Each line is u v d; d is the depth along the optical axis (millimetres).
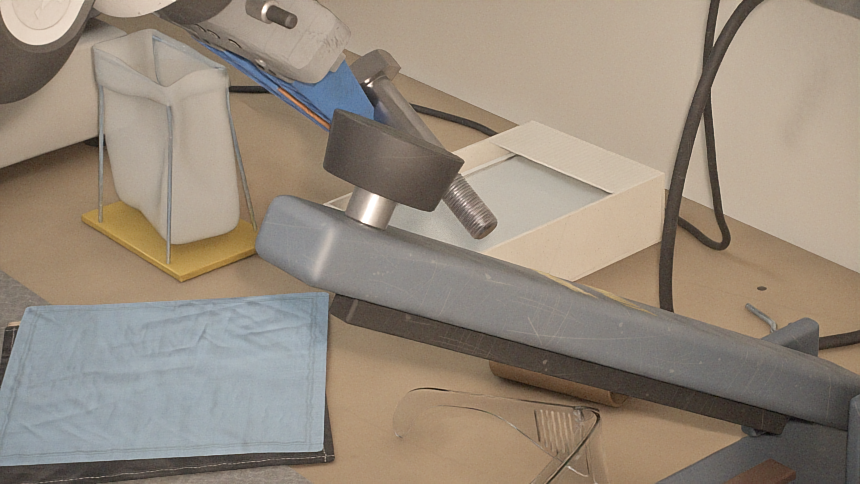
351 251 842
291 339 1379
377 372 1343
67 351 1375
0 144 1602
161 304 1432
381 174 845
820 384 1067
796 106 1438
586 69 1598
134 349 1374
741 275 1436
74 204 1580
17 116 1604
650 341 974
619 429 1271
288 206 854
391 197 848
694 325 1013
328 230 836
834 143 1421
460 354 1358
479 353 929
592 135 1616
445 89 1746
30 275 1482
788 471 1101
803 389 1060
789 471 1101
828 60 1402
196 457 1258
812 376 1062
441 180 856
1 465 1258
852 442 1077
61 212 1569
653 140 1563
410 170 845
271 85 1113
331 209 870
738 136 1491
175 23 1074
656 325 975
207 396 1318
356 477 1238
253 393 1320
